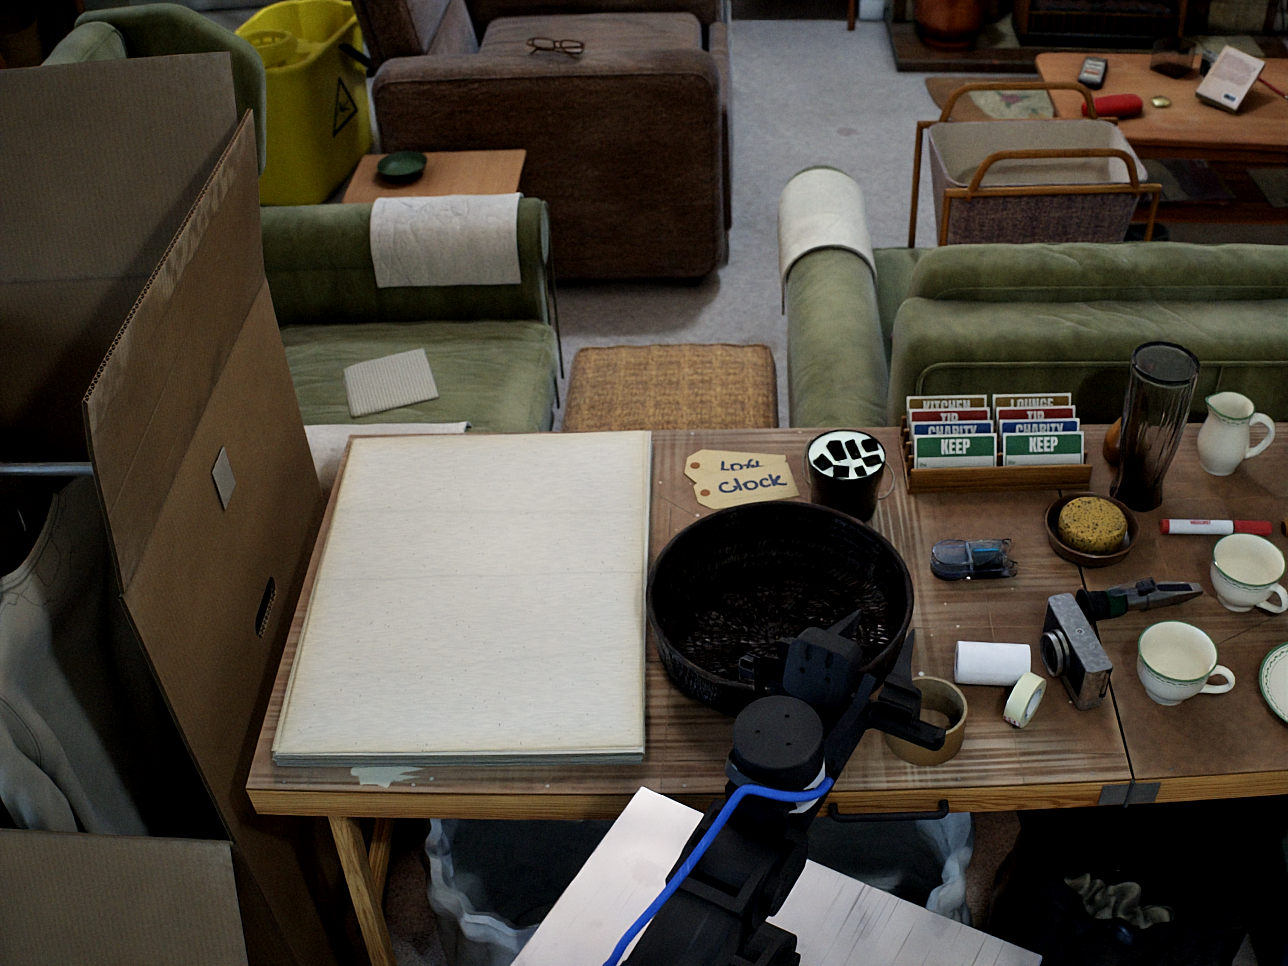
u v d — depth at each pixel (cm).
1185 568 157.1
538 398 229.9
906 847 200.8
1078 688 139.6
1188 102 321.4
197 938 143.8
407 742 134.0
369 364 233.1
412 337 240.3
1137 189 231.4
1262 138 308.1
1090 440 174.8
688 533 150.7
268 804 133.2
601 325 321.1
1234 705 141.4
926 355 181.4
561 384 303.7
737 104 410.3
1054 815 194.1
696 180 309.2
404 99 293.0
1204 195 333.1
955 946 116.8
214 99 147.5
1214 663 138.1
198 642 134.6
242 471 149.1
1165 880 206.1
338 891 179.0
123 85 146.1
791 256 234.5
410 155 291.1
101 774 165.6
